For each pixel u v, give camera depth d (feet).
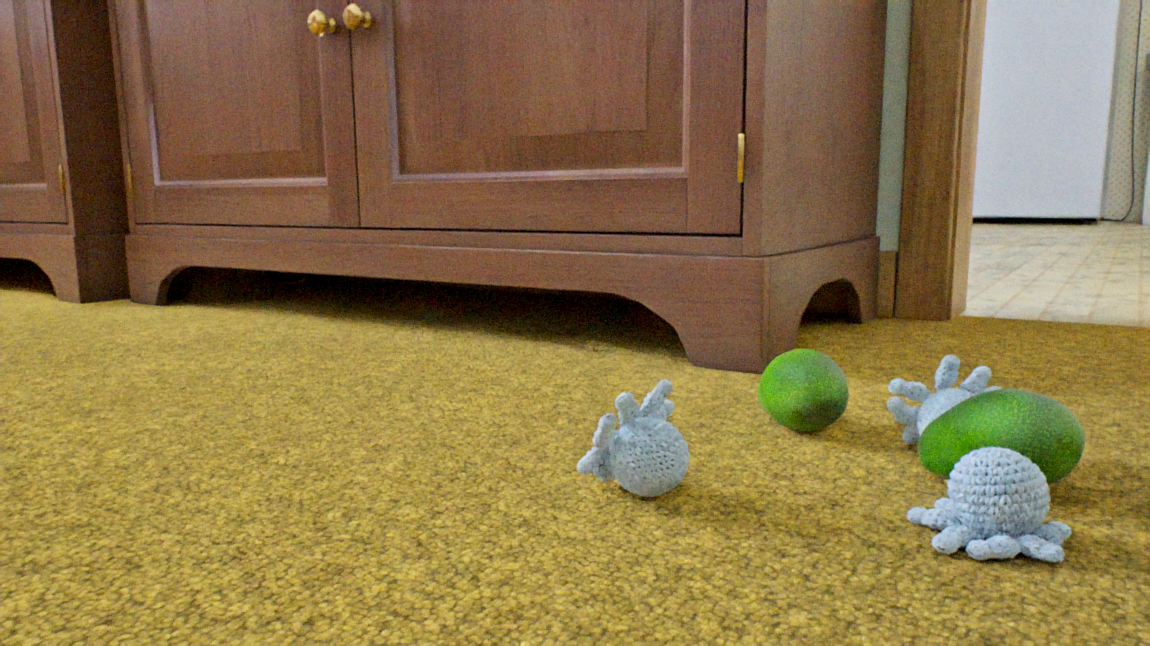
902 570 1.258
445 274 3.266
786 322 2.759
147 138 4.284
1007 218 15.191
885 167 3.705
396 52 3.311
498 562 1.298
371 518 1.480
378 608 1.158
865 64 3.348
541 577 1.246
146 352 3.093
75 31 4.411
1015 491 1.297
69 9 4.379
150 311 4.203
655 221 2.755
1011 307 4.029
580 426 2.049
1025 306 4.058
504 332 3.455
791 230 2.786
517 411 2.197
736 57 2.529
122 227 4.690
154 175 4.310
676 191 2.698
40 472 1.753
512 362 2.838
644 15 2.680
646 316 3.861
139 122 4.303
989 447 1.378
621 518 1.468
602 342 3.200
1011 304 4.133
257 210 3.881
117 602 1.186
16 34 4.541
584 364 2.792
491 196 3.116
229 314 4.068
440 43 3.154
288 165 3.746
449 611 1.148
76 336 3.467
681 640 1.067
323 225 3.647
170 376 2.674
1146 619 1.113
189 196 4.156
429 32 3.176
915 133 3.568
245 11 3.739
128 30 4.243
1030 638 1.067
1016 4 12.545
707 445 1.886
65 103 4.397
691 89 2.622
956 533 1.320
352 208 3.532
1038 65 12.496
